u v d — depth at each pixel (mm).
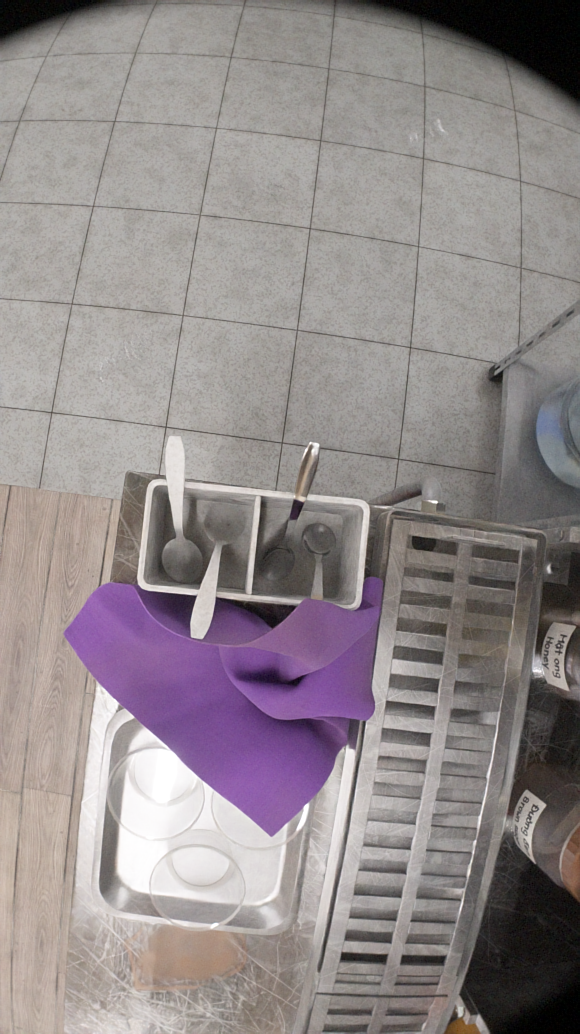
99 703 411
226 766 362
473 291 1240
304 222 1247
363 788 381
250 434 1227
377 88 1265
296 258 1243
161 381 1231
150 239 1246
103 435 1227
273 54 1269
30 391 1231
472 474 1223
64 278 1242
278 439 1226
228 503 412
